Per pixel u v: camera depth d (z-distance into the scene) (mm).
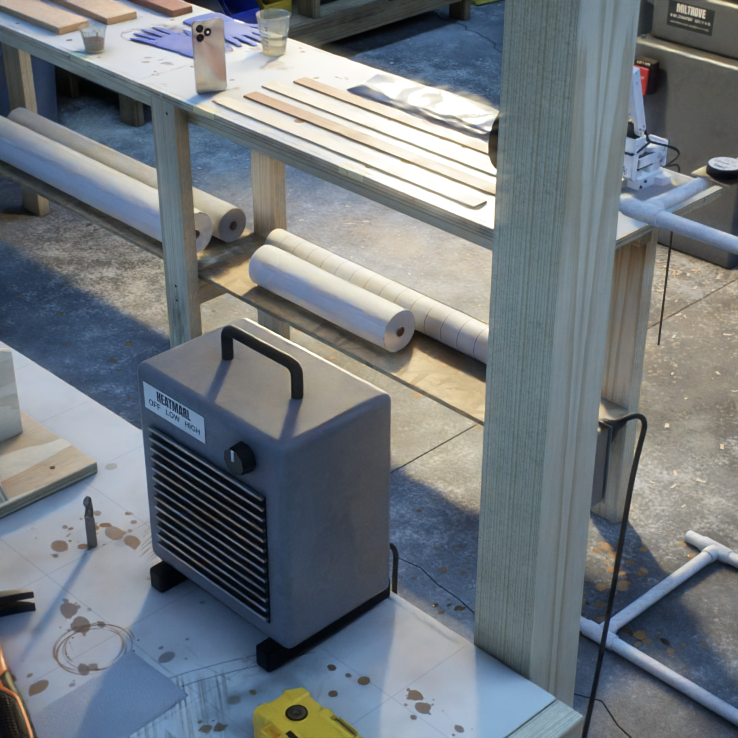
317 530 1676
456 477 3482
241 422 1632
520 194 1471
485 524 1696
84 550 1943
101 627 1814
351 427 1650
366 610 1835
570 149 1407
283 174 3786
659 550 3247
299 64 3524
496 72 5815
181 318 3766
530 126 1430
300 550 1668
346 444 1655
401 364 3332
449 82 5724
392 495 3421
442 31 6235
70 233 4598
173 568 1865
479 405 3184
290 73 3473
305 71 3485
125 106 5331
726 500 3405
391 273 4370
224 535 1720
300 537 1659
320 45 5813
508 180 1476
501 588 1717
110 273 4371
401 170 2983
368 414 1663
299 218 4692
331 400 1667
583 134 1413
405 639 1794
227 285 3657
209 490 1717
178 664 1758
